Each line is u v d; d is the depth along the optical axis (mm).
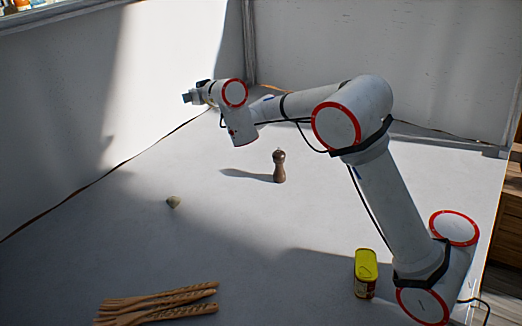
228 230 1300
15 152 1263
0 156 1229
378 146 823
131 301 1051
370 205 876
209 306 1032
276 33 2053
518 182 2024
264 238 1267
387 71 1804
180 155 1666
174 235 1286
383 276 1137
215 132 1815
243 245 1244
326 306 1060
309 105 1062
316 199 1419
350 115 789
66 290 1117
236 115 1114
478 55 1574
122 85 1537
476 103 1651
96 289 1118
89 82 1422
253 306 1064
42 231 1312
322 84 2018
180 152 1685
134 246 1249
